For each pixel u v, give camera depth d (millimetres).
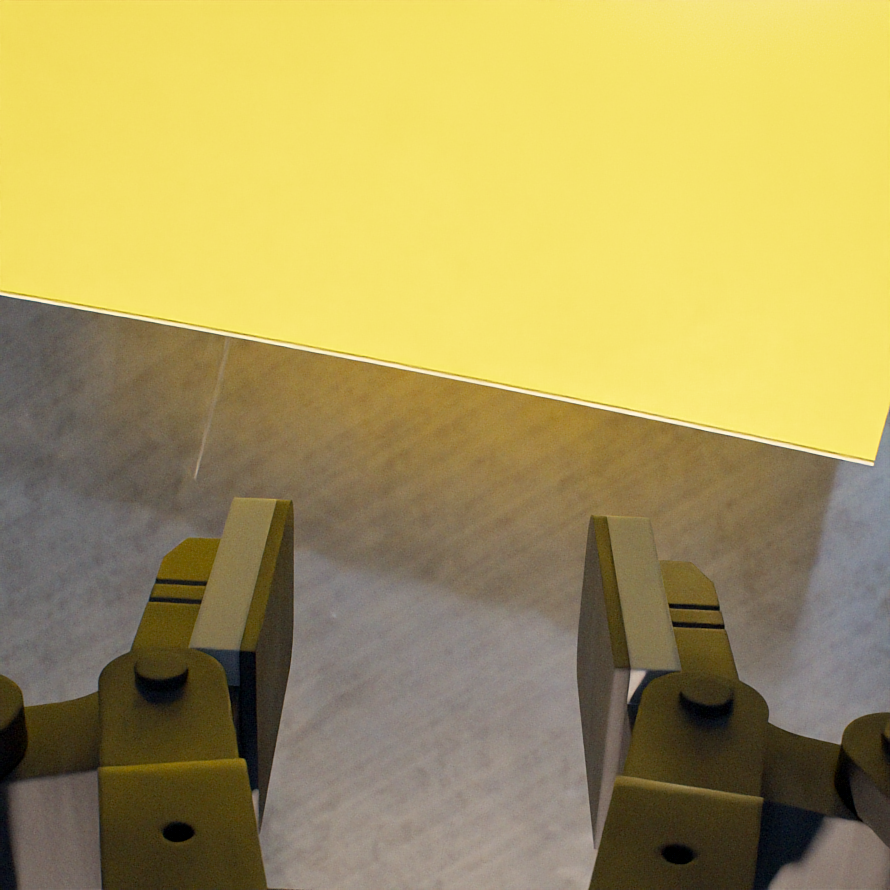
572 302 339
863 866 146
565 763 449
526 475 456
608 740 161
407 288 348
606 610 167
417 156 316
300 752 452
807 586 451
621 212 315
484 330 353
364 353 369
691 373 347
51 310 465
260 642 159
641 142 299
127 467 460
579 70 289
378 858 449
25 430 462
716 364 343
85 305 379
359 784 450
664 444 455
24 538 459
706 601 179
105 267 365
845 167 291
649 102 291
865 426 347
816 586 451
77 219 354
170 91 316
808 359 335
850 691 448
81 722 148
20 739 141
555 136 303
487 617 453
